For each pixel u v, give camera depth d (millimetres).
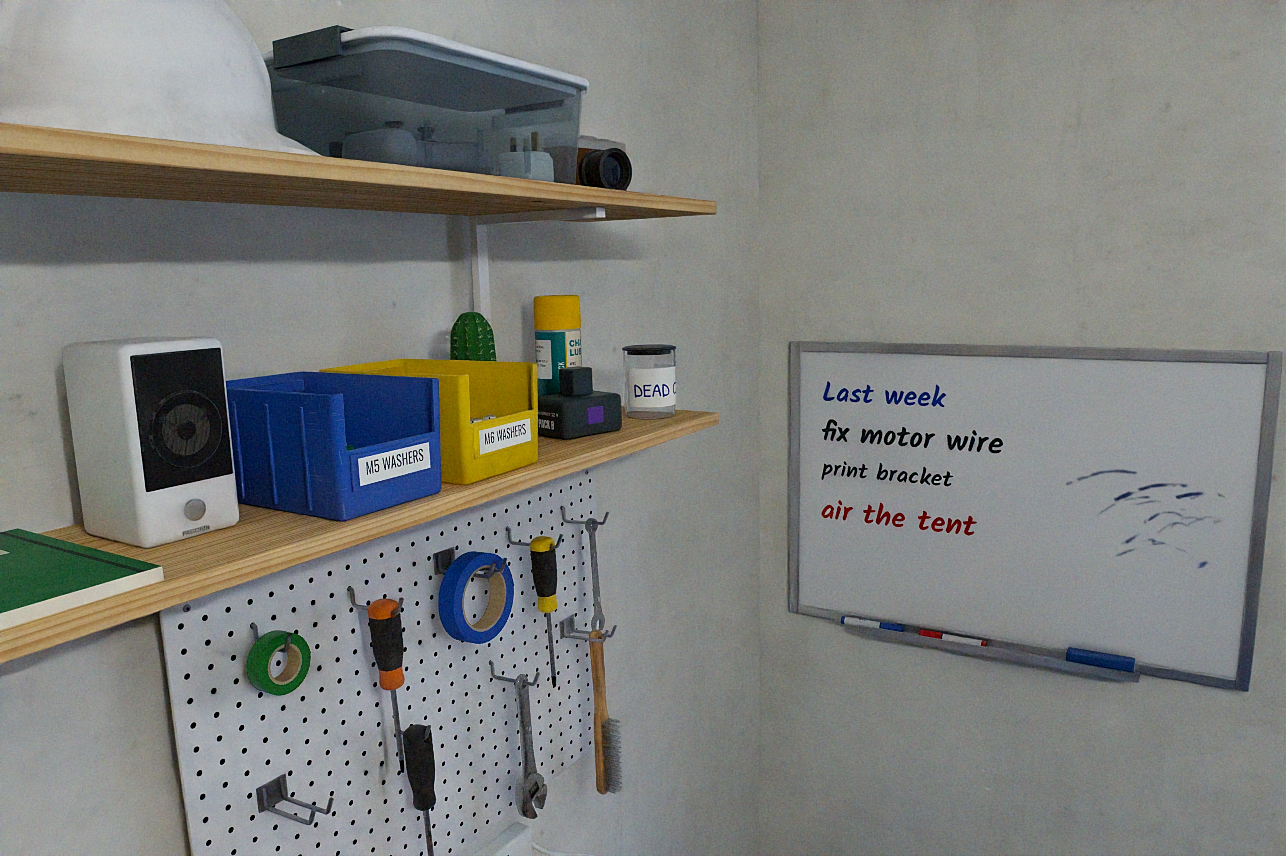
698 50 1724
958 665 1930
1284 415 1557
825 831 2160
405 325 1139
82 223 799
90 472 729
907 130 1811
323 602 1007
